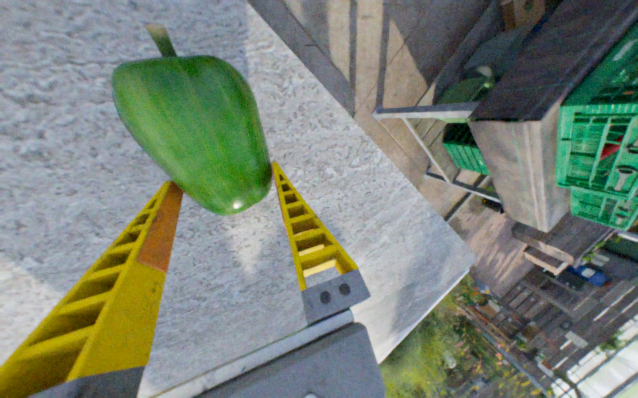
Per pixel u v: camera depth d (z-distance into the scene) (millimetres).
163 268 93
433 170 1517
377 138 1162
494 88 532
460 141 968
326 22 795
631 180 452
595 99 377
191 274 204
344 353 54
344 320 71
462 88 808
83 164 132
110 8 108
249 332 288
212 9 123
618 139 484
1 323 156
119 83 77
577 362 4294
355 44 877
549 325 4787
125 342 67
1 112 109
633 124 360
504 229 2769
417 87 1111
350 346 56
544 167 537
